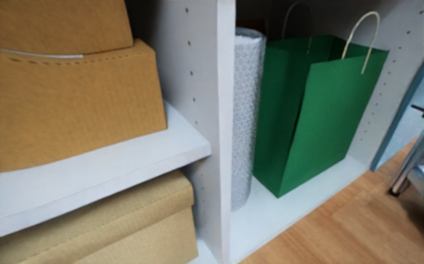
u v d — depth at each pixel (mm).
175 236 396
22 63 189
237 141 448
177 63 278
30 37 196
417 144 651
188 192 348
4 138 209
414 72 543
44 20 196
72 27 204
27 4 190
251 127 462
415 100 613
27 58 193
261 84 531
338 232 651
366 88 583
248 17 807
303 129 496
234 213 579
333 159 711
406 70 555
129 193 325
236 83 370
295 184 643
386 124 648
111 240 304
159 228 359
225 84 221
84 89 217
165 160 253
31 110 205
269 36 895
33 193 205
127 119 261
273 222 564
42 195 204
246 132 453
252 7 793
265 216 576
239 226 550
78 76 208
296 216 581
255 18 826
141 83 248
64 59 205
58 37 203
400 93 585
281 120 521
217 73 210
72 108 220
